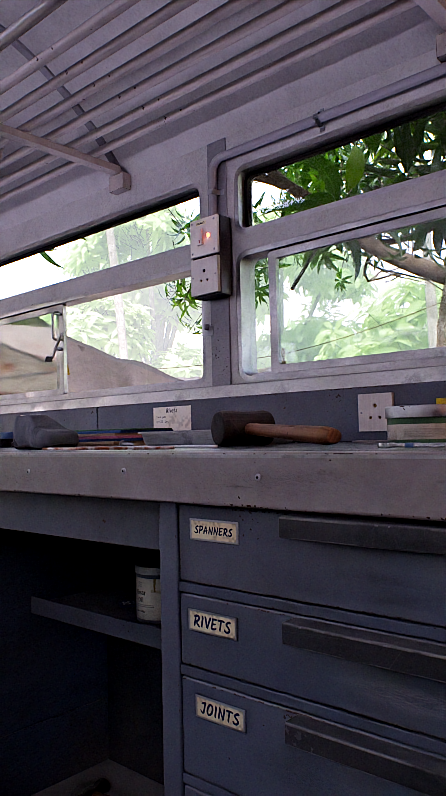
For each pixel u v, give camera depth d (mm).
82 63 1326
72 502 1083
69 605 1550
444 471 617
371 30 1278
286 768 753
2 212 2194
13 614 1613
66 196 1994
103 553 1820
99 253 25599
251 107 1507
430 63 1250
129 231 25286
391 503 652
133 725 1733
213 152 1610
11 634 1606
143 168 1777
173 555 881
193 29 1220
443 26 1191
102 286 1889
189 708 856
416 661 626
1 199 2051
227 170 1583
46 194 2032
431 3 1126
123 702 1761
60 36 1558
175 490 852
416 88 1268
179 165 1693
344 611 711
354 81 1356
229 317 1564
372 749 657
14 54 1644
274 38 1264
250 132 1539
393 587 672
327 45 1274
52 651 1686
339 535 685
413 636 663
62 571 1721
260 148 1518
